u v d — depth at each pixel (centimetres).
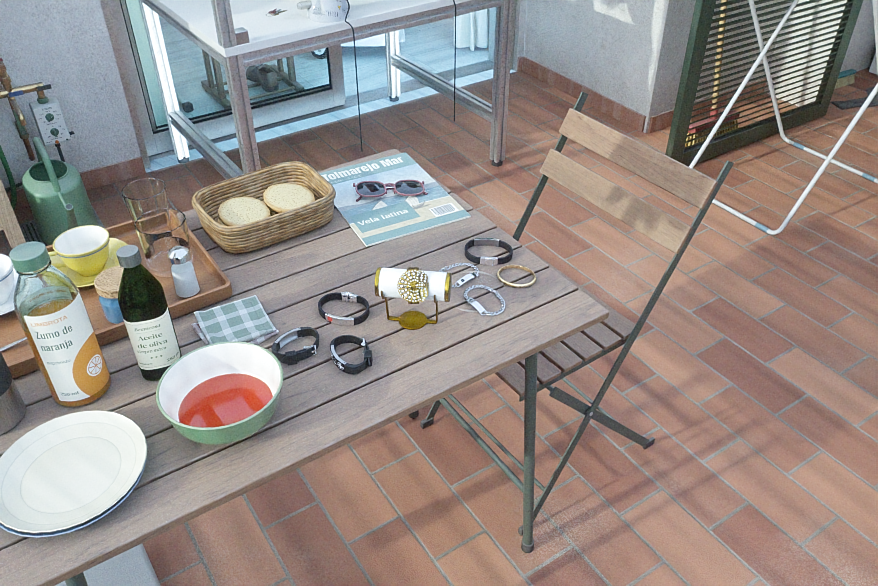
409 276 112.6
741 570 165.8
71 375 100.8
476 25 399.6
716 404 204.5
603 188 162.3
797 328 228.9
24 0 250.8
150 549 170.1
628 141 158.7
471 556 168.6
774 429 197.5
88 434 98.9
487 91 365.8
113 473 94.1
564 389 209.0
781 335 226.4
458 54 403.5
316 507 178.8
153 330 103.2
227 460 97.3
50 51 262.8
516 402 205.2
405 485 183.7
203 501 92.4
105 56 273.5
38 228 262.7
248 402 102.0
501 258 129.9
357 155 315.2
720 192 291.4
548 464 188.7
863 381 211.2
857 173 301.0
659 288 153.1
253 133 235.5
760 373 213.8
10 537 88.5
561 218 277.1
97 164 291.7
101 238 128.1
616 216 159.5
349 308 121.4
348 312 120.6
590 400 191.4
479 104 301.7
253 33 225.4
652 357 219.0
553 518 176.3
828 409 203.0
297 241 136.3
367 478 185.4
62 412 103.9
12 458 95.2
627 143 158.9
